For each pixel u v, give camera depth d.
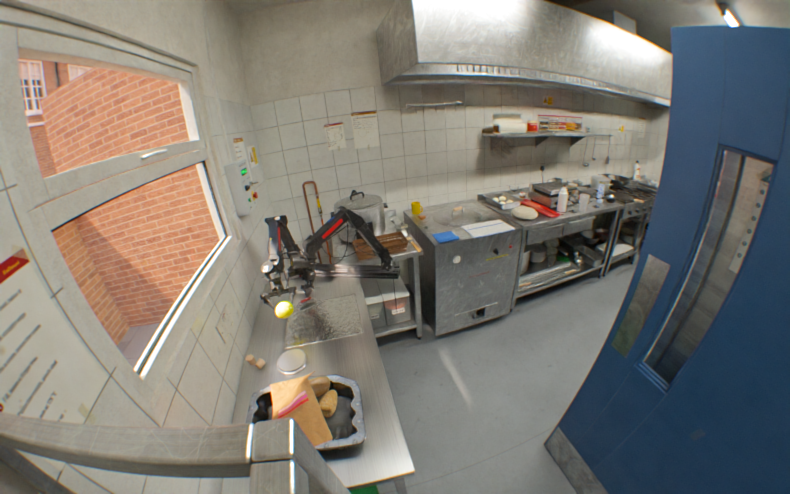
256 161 1.819
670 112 0.460
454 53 1.163
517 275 2.169
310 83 1.815
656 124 2.661
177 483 0.406
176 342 0.641
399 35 1.296
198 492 0.457
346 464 0.640
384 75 1.791
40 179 0.258
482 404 1.603
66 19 0.227
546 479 1.073
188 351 0.663
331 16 1.619
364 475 0.609
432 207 2.414
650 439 0.595
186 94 0.897
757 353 0.288
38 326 0.217
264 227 1.811
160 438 0.107
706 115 0.365
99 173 0.426
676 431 0.499
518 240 1.909
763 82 0.196
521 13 1.113
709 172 0.399
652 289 0.627
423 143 2.225
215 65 1.112
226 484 0.558
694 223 0.468
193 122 0.957
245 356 1.061
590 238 2.810
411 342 2.204
